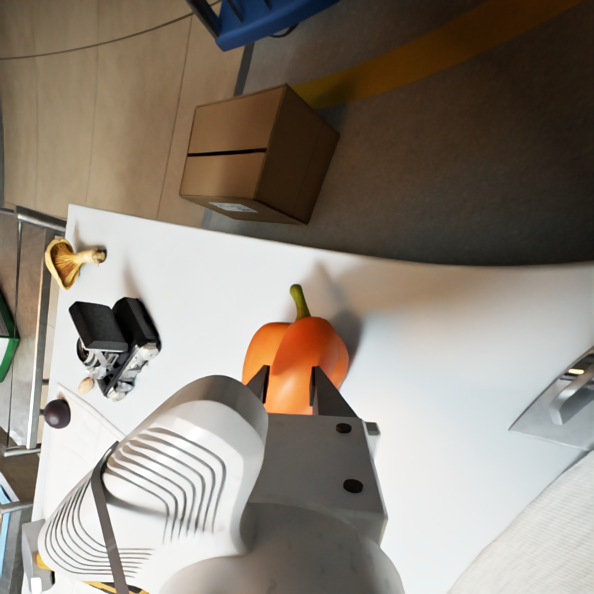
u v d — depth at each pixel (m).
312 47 1.197
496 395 0.264
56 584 0.803
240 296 0.398
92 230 0.576
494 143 0.946
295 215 1.163
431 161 1.006
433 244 1.002
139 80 1.694
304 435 0.169
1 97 2.594
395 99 1.059
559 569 0.259
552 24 0.927
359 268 0.314
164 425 0.093
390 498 0.315
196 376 0.454
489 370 0.265
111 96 1.833
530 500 0.261
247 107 1.037
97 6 1.837
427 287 0.284
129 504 0.106
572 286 0.245
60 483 0.745
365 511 0.129
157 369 0.503
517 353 0.257
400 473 0.307
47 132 2.267
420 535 0.303
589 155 0.879
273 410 0.306
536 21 0.939
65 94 2.092
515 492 0.264
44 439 0.778
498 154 0.941
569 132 0.894
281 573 0.098
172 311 0.472
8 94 2.523
